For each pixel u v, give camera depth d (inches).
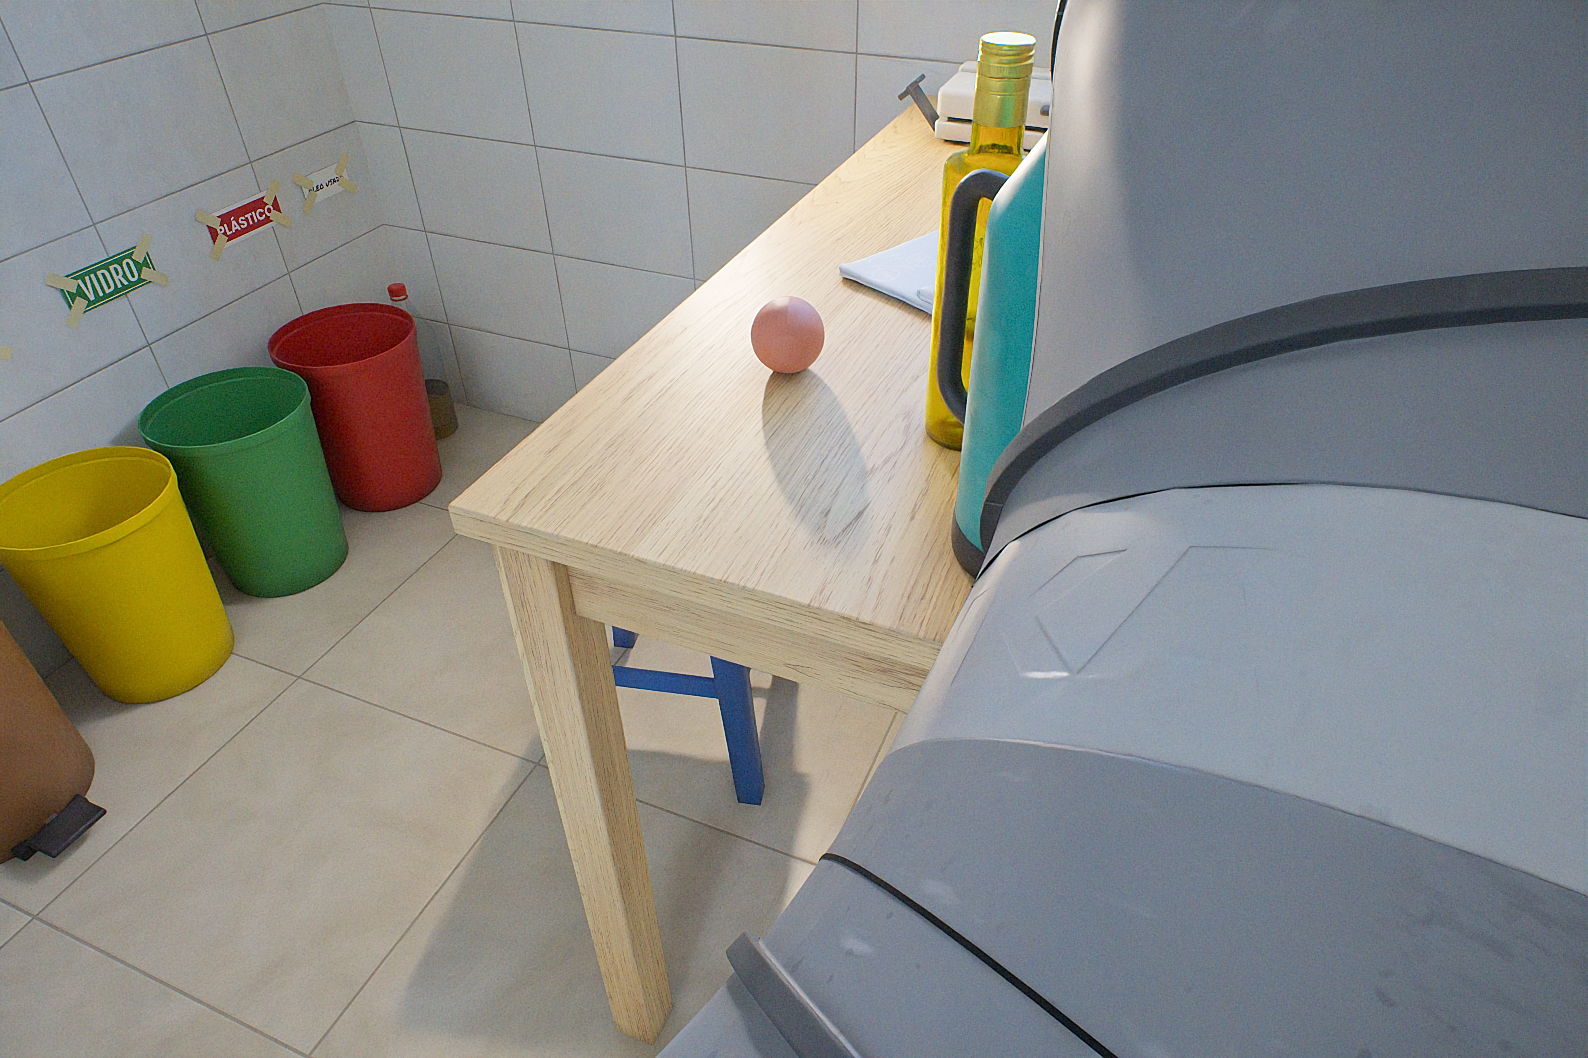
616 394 31.30
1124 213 5.72
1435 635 3.34
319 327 74.67
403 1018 46.26
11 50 53.38
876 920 3.83
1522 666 3.19
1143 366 4.79
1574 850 2.86
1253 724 3.41
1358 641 3.43
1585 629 3.20
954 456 28.47
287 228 71.82
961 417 25.32
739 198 66.35
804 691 61.85
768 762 57.60
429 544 73.40
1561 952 2.72
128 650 58.42
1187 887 3.16
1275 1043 2.80
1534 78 4.39
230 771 57.40
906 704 26.12
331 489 69.34
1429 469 3.69
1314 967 2.87
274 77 68.04
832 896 4.21
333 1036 45.64
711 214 67.87
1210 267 4.93
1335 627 3.50
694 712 60.59
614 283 74.45
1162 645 3.83
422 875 52.06
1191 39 5.68
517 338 81.53
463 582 70.07
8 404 57.40
